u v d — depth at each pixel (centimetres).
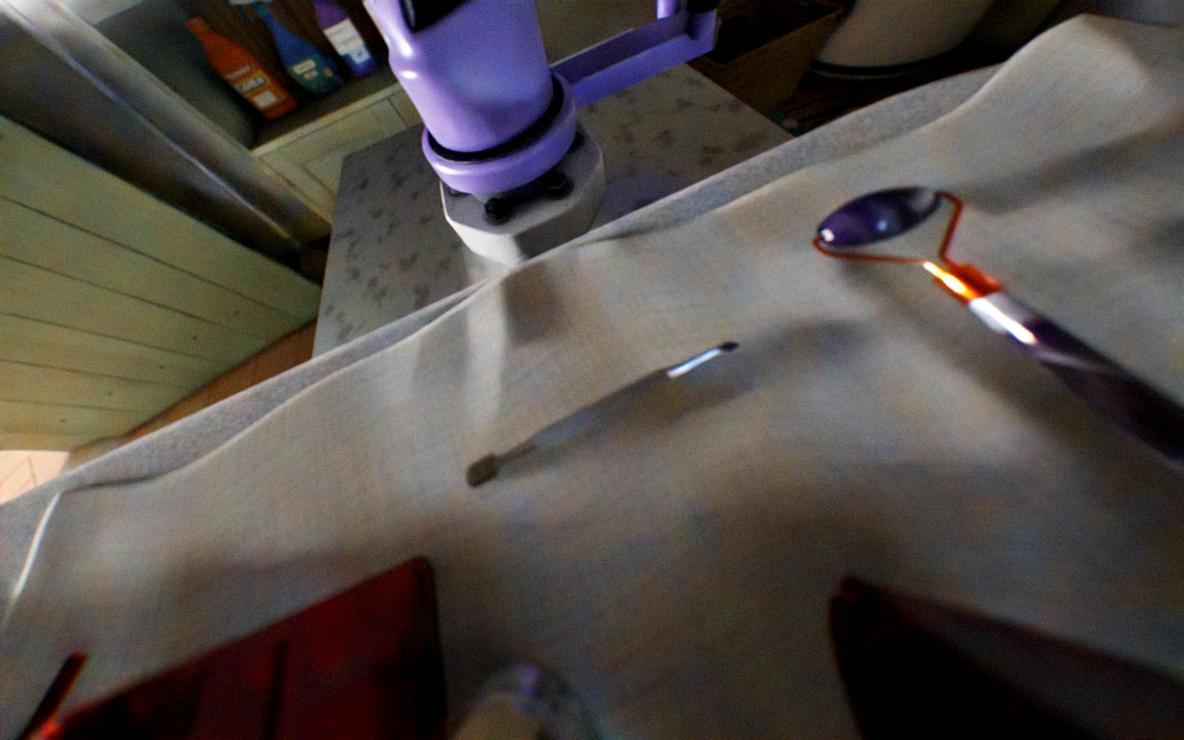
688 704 8.6
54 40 79.2
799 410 11.4
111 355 107.3
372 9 16.1
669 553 10.3
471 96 17.8
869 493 9.9
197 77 80.9
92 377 109.1
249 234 141.7
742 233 15.6
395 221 35.0
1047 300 11.2
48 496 18.4
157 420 131.3
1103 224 12.0
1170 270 10.8
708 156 28.1
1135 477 8.8
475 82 17.6
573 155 26.4
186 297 106.5
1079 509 8.7
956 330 11.4
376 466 14.3
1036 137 14.4
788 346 12.5
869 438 10.5
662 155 29.7
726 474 11.0
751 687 8.5
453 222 25.9
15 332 90.7
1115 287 11.0
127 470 17.9
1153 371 9.8
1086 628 7.9
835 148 17.0
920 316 11.9
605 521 11.2
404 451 14.3
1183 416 8.2
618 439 12.4
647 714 8.8
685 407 12.3
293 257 157.5
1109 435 9.3
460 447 13.8
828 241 13.6
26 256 81.3
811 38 110.8
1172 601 7.8
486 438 13.7
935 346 11.3
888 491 9.8
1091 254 11.6
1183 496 8.5
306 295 128.6
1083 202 12.6
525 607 10.6
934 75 121.2
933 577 8.7
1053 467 9.2
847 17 113.4
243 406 18.2
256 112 96.2
